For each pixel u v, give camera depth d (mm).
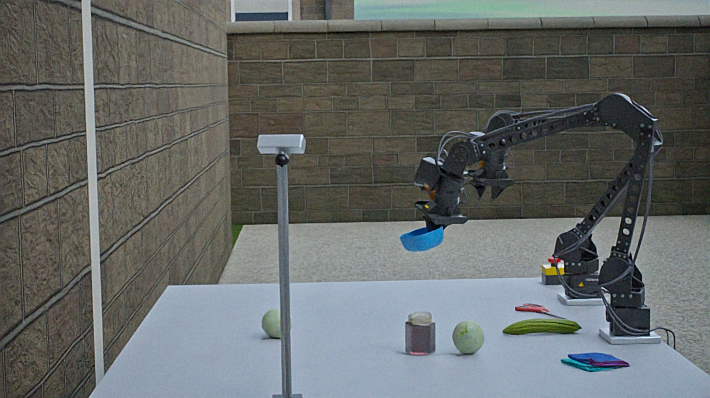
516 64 12840
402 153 12876
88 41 3863
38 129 3117
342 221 12916
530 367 2690
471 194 12947
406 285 3804
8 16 2825
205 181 8175
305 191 12870
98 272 3960
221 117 9841
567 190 12986
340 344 2960
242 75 12731
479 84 12843
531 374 2626
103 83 4133
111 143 4276
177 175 6424
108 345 4126
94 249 3894
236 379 2625
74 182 3583
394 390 2509
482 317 3268
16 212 2864
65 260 3428
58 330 3313
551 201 12990
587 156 12962
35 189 3069
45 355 3145
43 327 3128
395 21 12787
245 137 12791
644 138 2897
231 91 12741
